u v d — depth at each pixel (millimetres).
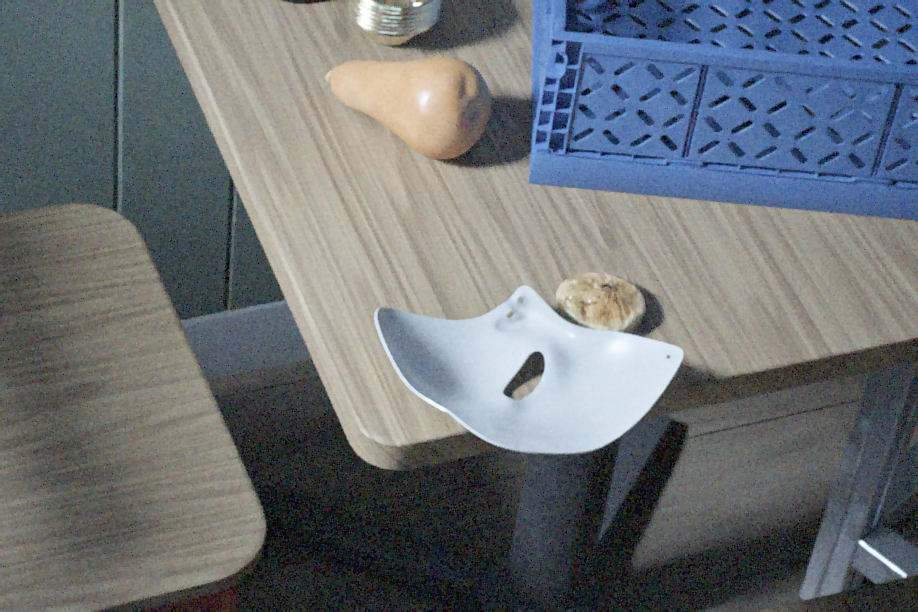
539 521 2266
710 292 1695
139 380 1987
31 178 2335
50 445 1933
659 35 1865
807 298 1700
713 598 2482
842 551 2388
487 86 1744
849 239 1745
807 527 2557
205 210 2443
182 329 2034
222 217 2458
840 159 1728
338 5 1863
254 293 2550
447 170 1752
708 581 2496
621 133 1718
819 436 2645
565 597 2333
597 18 1870
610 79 1685
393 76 1741
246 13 1846
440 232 1709
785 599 2490
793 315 1688
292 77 1803
